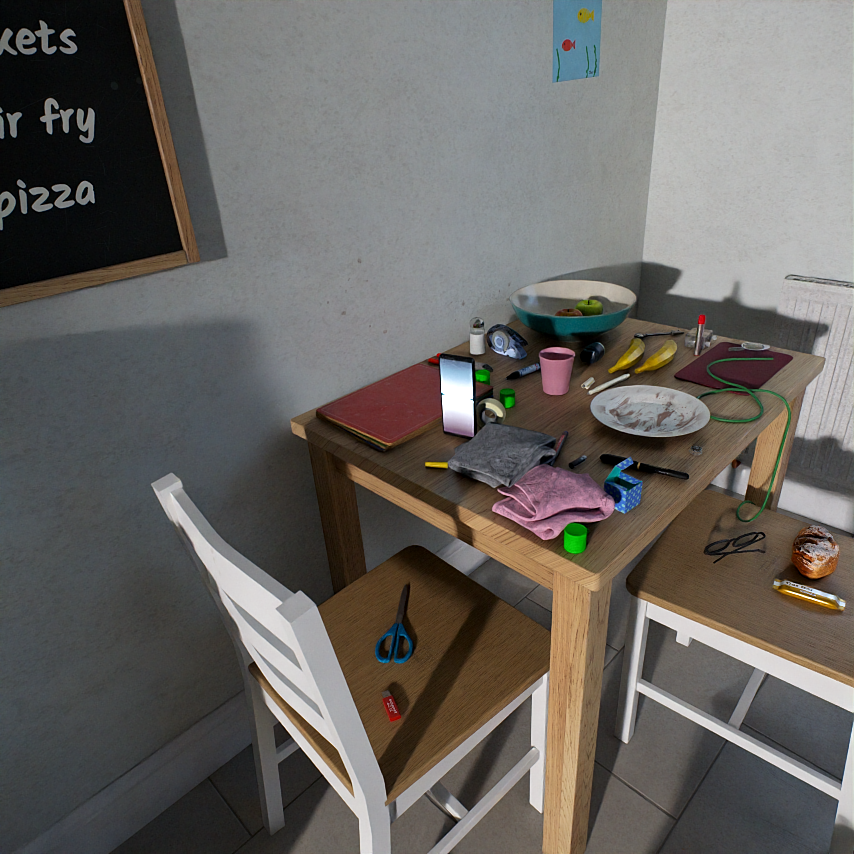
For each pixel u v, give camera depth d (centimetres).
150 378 104.9
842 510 195.9
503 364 141.3
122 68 87.4
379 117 121.8
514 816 127.2
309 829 127.5
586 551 83.7
